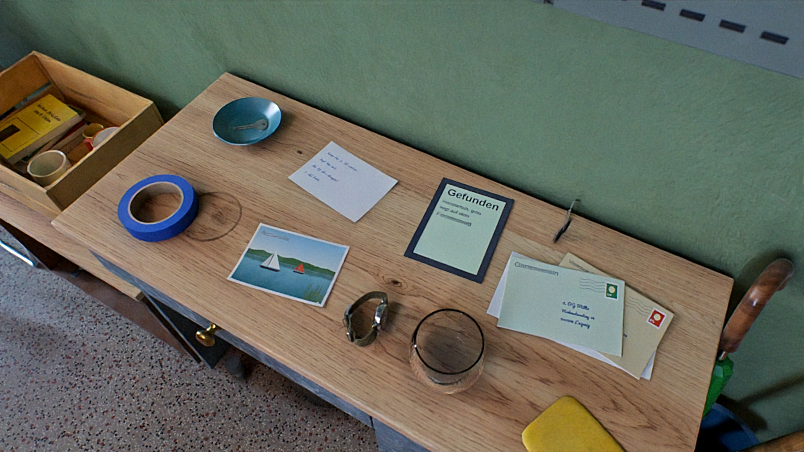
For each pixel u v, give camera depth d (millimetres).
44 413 1419
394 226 816
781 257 706
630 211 782
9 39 1492
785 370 865
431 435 637
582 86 669
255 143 921
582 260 774
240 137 924
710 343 703
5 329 1561
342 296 747
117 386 1460
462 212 830
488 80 738
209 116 961
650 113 648
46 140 1273
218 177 876
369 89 877
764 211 668
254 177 875
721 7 402
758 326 823
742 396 976
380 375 680
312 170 883
